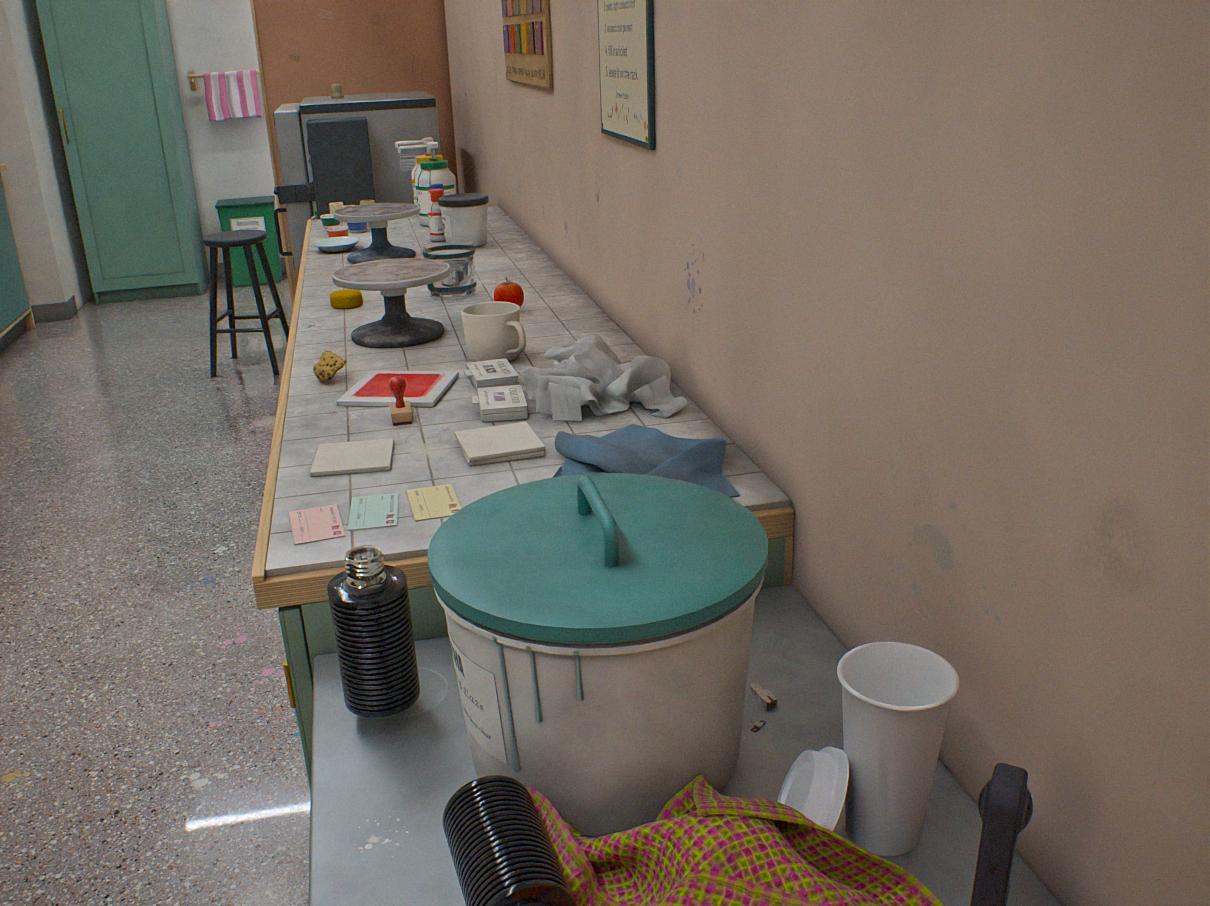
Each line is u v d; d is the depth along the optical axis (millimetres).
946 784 893
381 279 1806
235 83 6372
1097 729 707
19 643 2675
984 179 762
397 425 1481
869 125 922
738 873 717
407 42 4316
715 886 711
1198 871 623
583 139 2047
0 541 3246
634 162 1701
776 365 1206
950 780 898
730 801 779
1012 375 758
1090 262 660
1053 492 727
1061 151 674
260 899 1845
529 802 807
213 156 6579
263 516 1209
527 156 2712
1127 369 639
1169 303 597
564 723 797
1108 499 670
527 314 2042
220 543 3188
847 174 975
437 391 1588
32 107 5651
